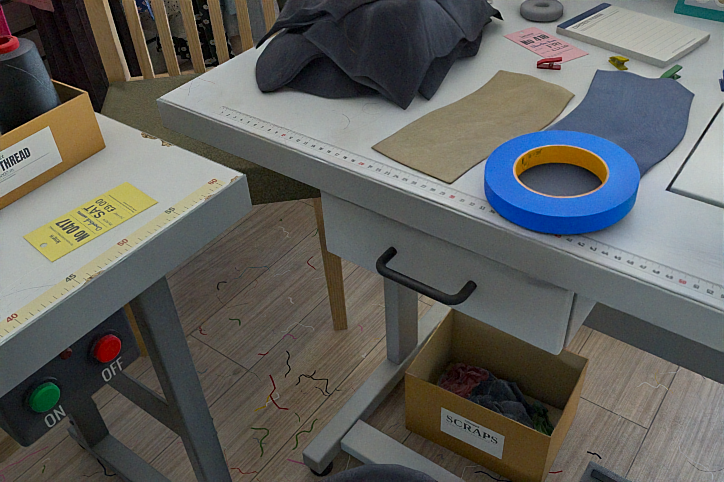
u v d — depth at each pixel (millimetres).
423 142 675
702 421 1291
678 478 1204
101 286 523
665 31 827
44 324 492
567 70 780
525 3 903
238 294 1623
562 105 715
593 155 601
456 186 617
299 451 1286
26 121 601
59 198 599
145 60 1509
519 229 566
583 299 617
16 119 598
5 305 497
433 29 733
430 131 690
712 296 496
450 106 726
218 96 774
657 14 890
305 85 767
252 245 1760
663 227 559
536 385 1322
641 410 1317
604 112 701
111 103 1415
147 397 924
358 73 729
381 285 1622
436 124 700
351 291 1612
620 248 542
